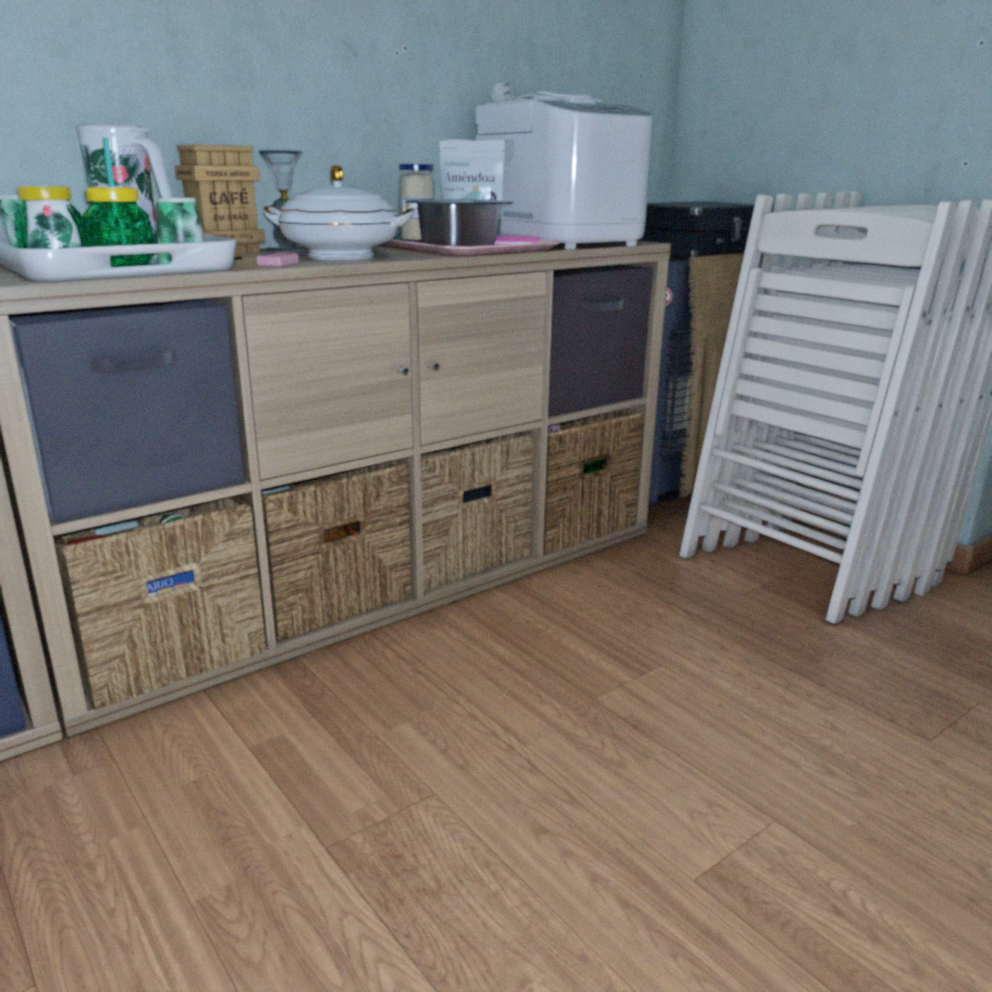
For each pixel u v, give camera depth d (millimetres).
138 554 1431
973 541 2079
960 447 1868
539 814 1295
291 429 1545
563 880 1176
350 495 1683
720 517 2072
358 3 1800
